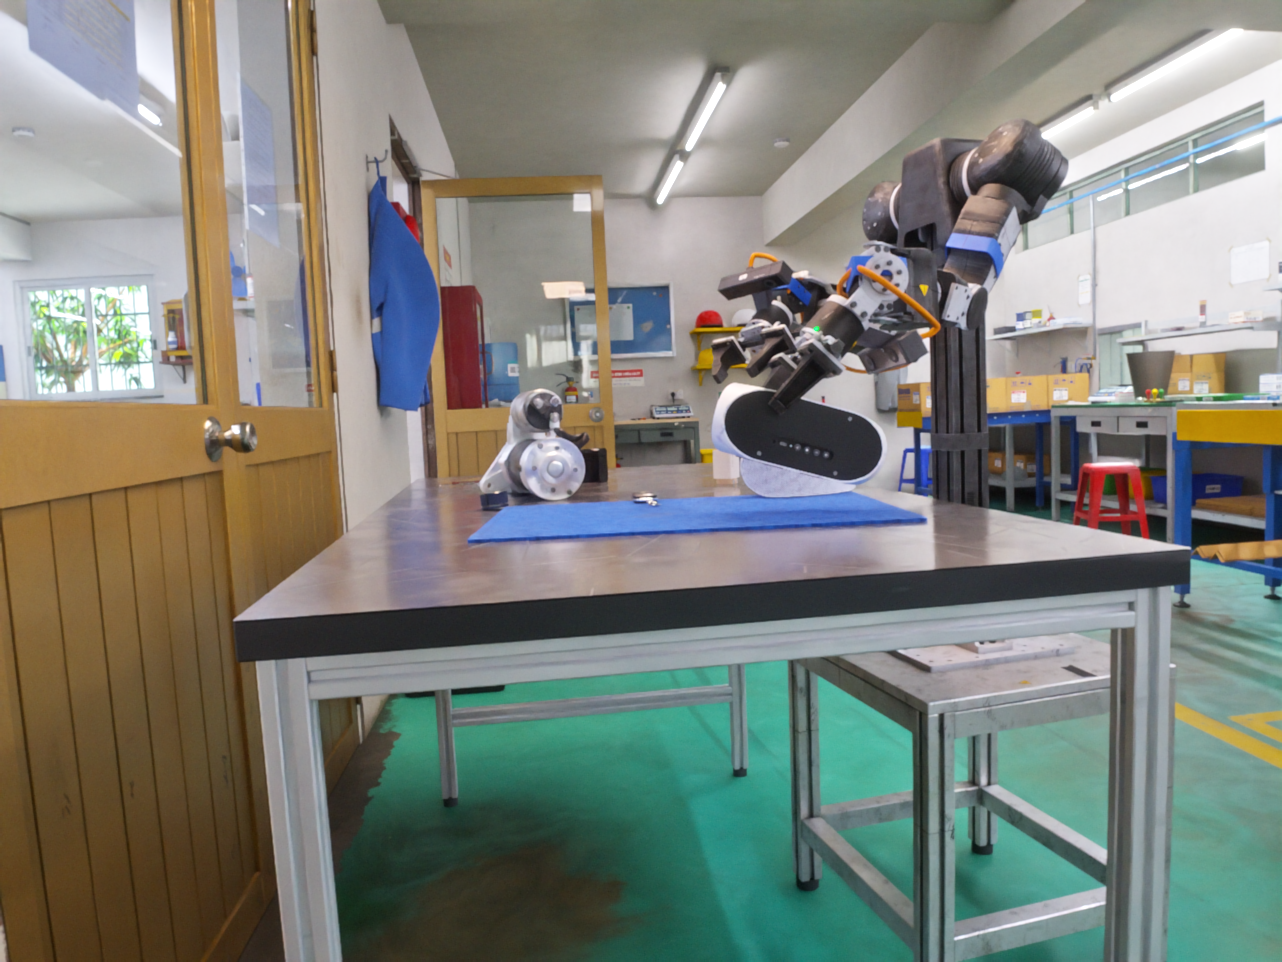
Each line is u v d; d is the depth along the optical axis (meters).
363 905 1.610
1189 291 5.581
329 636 0.614
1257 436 3.033
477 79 4.671
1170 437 4.793
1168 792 1.271
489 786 2.122
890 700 1.254
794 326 1.437
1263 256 4.959
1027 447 7.663
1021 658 1.323
